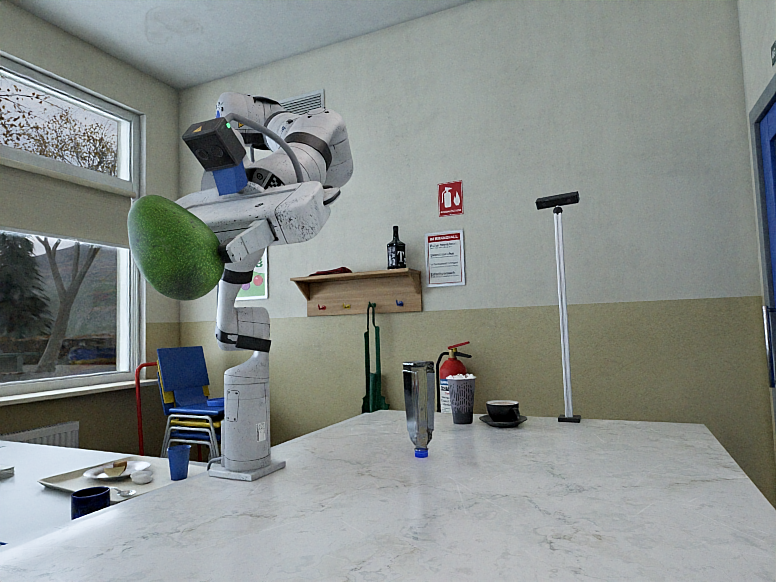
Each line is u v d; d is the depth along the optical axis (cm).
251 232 44.2
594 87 261.7
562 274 148.9
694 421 236.0
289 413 330.9
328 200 48.3
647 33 252.5
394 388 300.5
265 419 103.2
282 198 47.1
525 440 123.8
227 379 102.1
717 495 81.3
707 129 239.6
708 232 237.3
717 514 73.5
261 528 73.8
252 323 102.4
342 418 314.2
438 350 290.2
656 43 250.5
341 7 293.5
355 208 317.7
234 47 331.0
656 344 244.1
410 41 307.3
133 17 296.5
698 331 237.1
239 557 64.5
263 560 63.4
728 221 234.2
